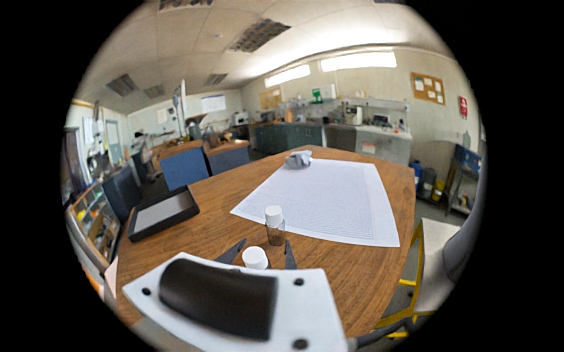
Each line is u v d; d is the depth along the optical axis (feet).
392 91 4.586
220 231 1.046
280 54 7.197
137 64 2.614
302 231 0.983
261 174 2.053
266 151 13.014
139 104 7.843
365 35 3.213
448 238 0.480
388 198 1.110
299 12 2.588
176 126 13.135
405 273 1.708
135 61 2.286
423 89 2.881
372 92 5.616
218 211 1.308
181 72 6.339
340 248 0.770
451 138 2.274
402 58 2.968
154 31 1.403
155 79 5.343
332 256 0.727
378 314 0.250
